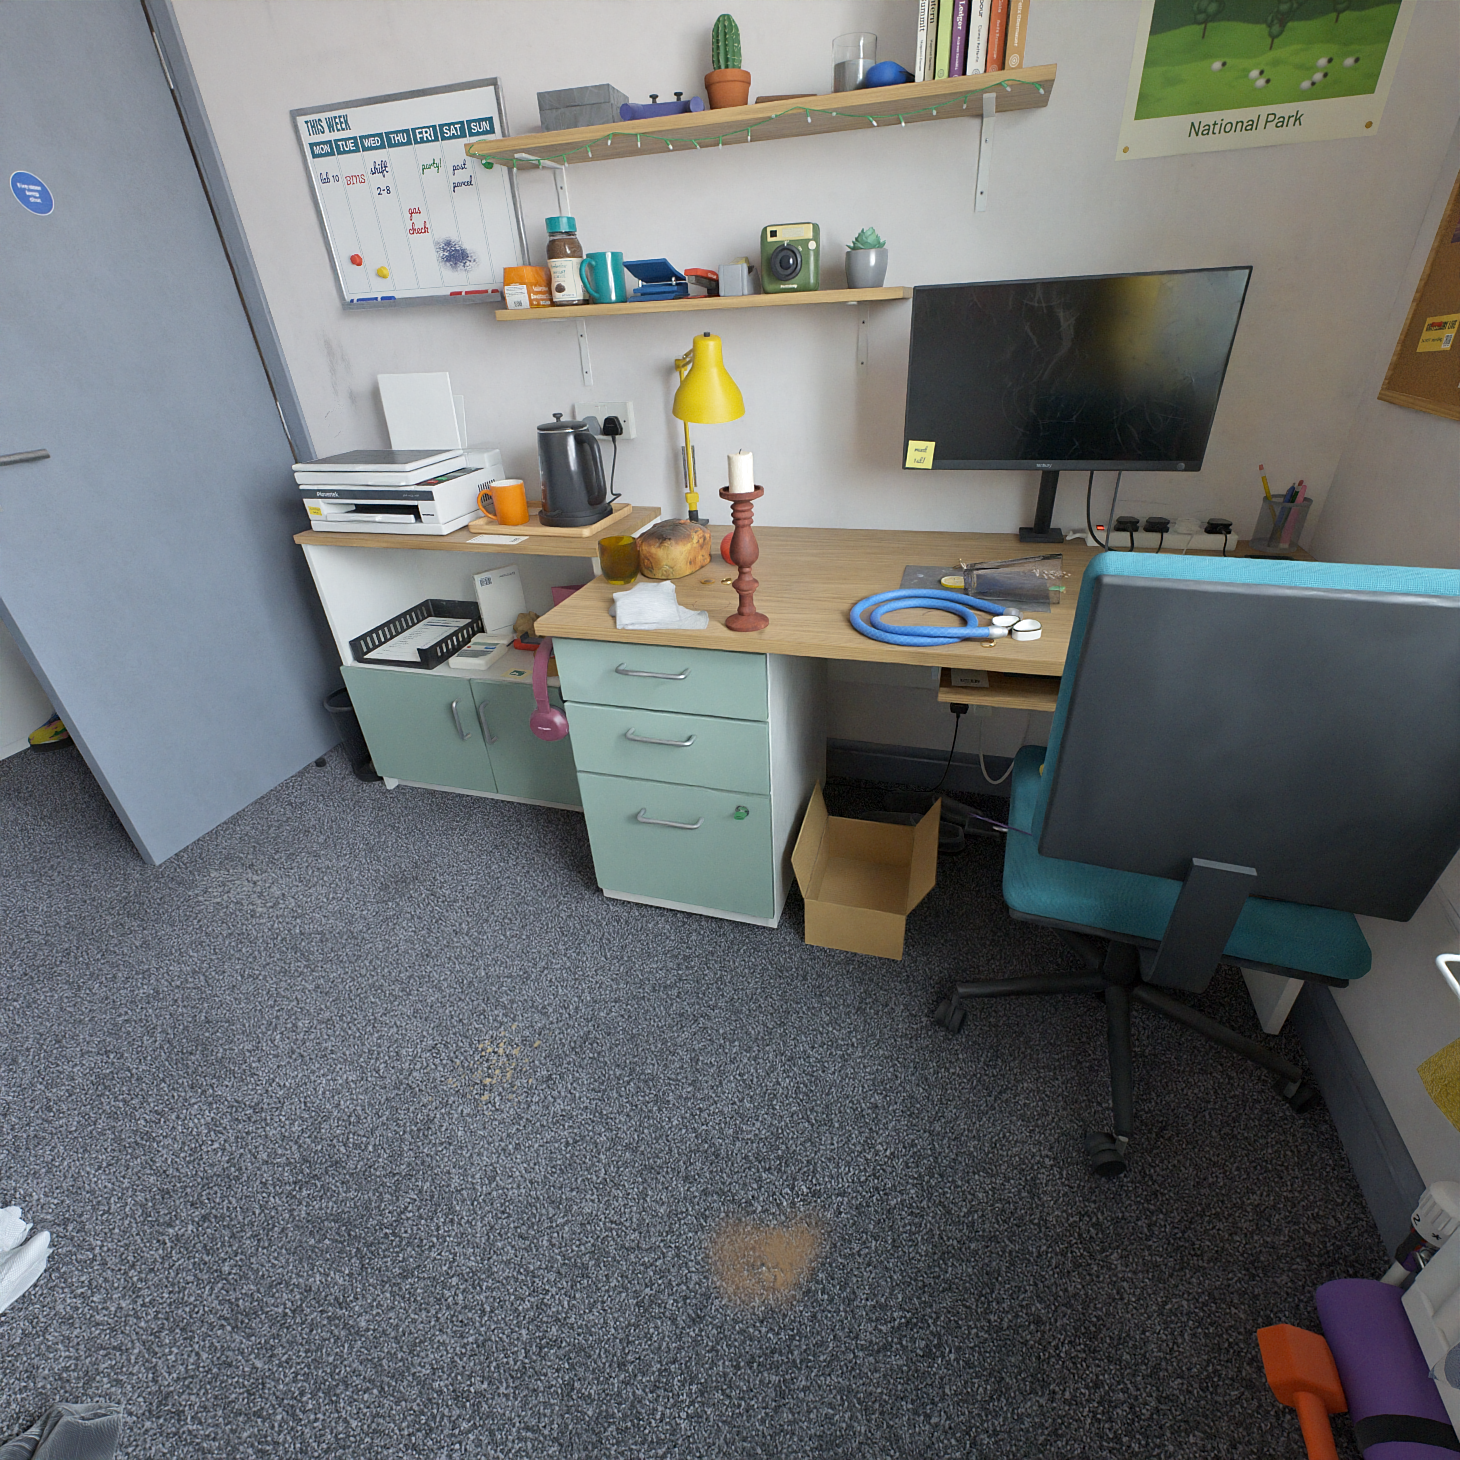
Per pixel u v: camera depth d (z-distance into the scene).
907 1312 1.004
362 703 2.028
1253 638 0.710
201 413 1.899
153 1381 0.976
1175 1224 1.081
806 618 1.271
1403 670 0.680
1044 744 1.930
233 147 1.777
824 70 1.384
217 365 1.925
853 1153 1.195
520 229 1.666
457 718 1.904
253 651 2.113
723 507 1.866
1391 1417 0.822
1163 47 1.240
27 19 1.486
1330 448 1.444
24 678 2.505
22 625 1.590
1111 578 0.727
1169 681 0.763
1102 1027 1.376
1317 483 1.479
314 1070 1.377
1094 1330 0.975
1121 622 0.746
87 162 1.608
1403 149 1.218
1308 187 1.273
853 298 1.378
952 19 1.221
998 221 1.420
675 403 1.425
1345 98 1.208
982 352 1.335
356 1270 1.081
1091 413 1.333
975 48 1.201
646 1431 0.908
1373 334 1.343
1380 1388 0.845
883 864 1.796
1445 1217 0.847
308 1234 1.129
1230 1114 1.220
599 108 1.391
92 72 1.598
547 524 1.732
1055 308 1.271
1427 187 1.232
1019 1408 0.911
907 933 1.606
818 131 1.409
